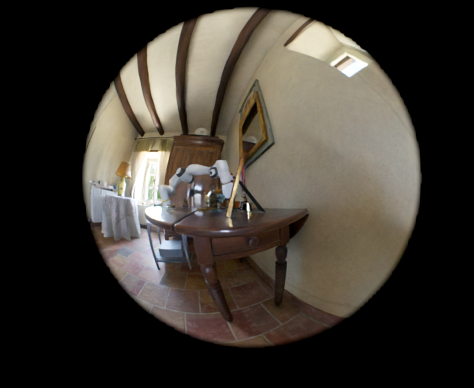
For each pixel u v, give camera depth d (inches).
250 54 24.22
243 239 10.94
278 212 12.70
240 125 48.00
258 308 8.50
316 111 11.64
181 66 18.85
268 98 25.48
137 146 50.13
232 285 18.13
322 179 11.90
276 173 22.35
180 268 20.50
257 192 30.56
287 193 18.71
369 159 5.27
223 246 9.64
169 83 27.91
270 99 24.43
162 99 37.17
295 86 14.54
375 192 4.48
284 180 19.76
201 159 66.25
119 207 17.51
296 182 16.72
